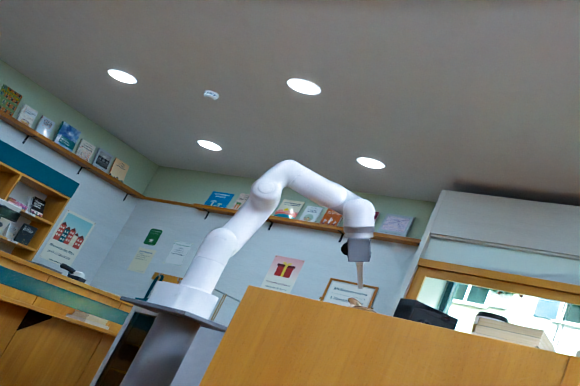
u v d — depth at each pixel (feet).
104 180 23.906
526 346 3.889
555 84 12.728
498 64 12.638
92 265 24.188
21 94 20.653
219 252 6.032
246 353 4.509
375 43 13.172
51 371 13.833
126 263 24.122
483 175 17.817
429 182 19.421
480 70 13.013
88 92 20.439
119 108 21.007
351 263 20.883
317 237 21.788
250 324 4.606
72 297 13.888
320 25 13.124
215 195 24.107
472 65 12.926
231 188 24.084
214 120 19.639
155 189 25.388
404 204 21.234
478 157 16.832
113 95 20.068
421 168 18.589
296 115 17.593
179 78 17.489
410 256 20.284
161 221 24.503
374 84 14.772
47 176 20.799
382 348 4.189
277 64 15.186
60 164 22.280
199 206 23.650
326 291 20.657
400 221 20.841
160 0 13.973
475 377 3.905
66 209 22.813
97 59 17.846
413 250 20.346
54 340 13.747
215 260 6.008
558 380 3.739
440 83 13.916
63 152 21.825
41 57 18.843
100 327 13.894
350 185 21.669
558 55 11.832
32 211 21.105
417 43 12.749
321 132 18.196
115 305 14.933
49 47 18.004
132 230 24.792
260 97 17.164
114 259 24.416
